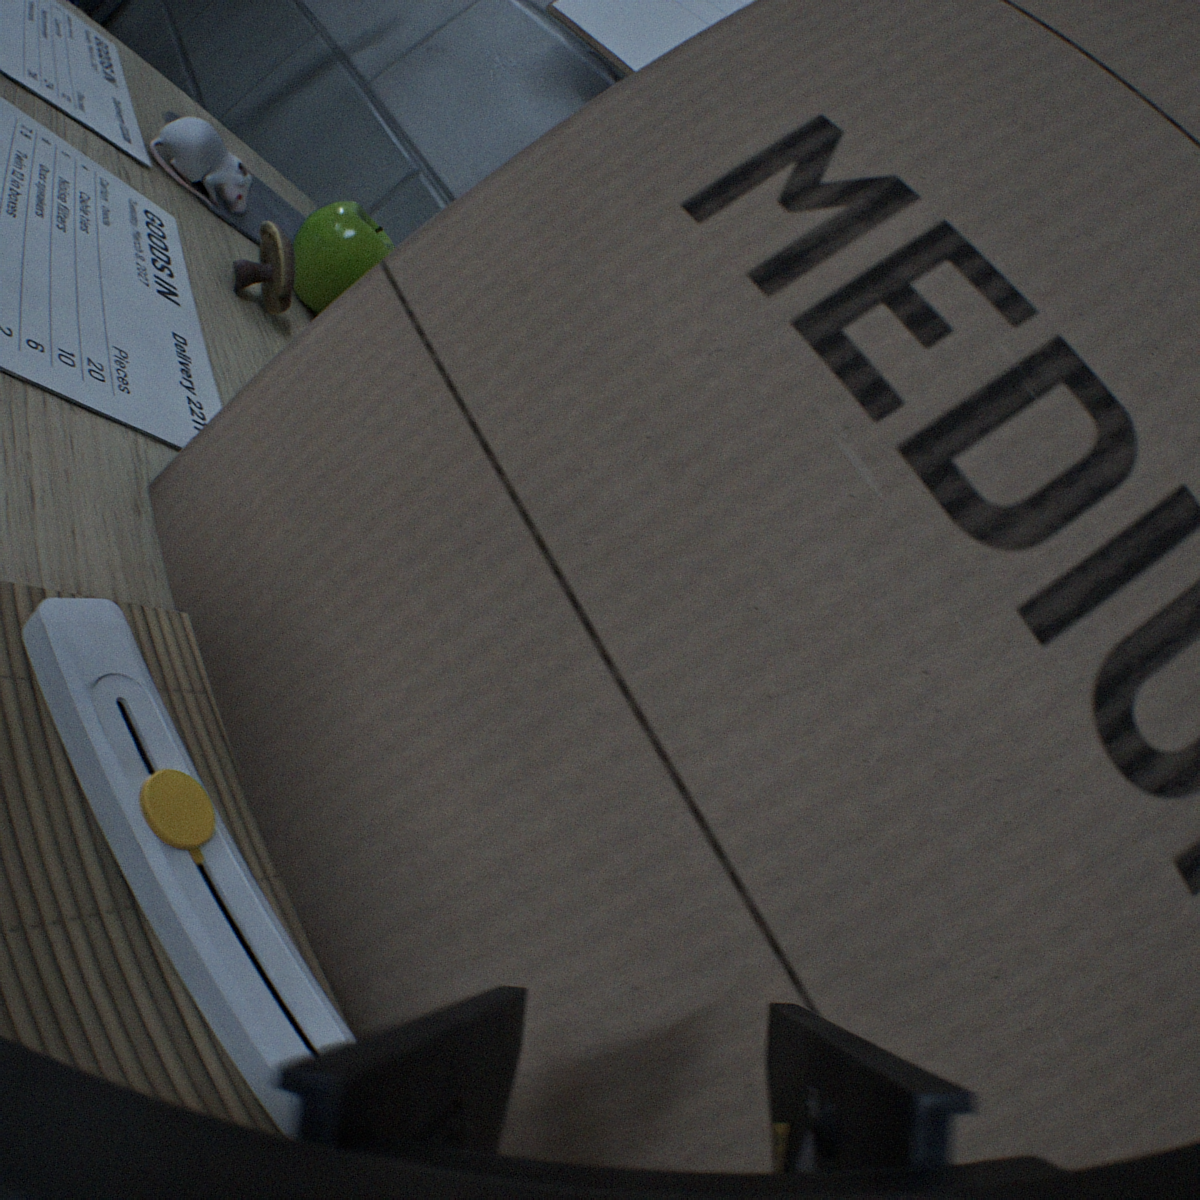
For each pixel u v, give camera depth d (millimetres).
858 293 153
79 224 261
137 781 143
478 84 663
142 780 145
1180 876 113
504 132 640
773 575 150
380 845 172
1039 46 145
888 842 134
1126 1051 110
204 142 386
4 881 111
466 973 159
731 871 143
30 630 143
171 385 271
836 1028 82
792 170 163
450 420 184
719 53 178
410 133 681
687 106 177
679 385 164
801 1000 134
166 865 137
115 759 140
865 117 158
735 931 141
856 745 139
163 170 382
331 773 180
